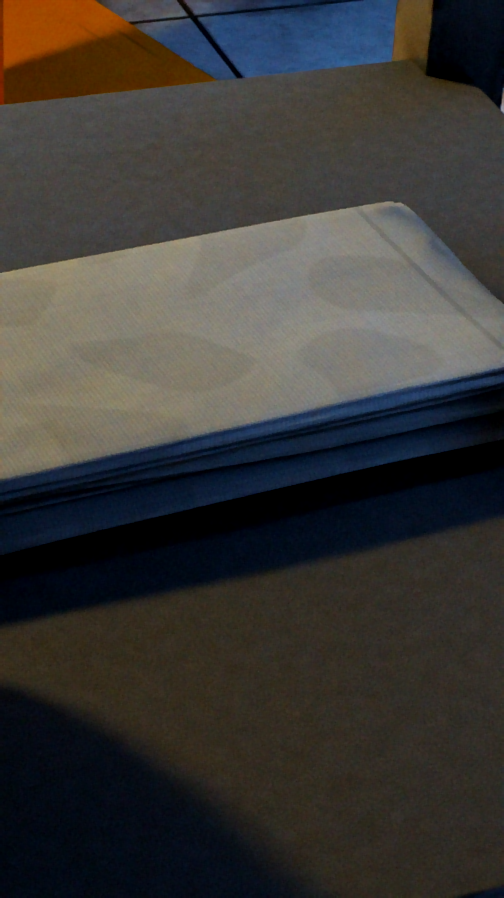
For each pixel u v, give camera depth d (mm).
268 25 1957
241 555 680
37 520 677
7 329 724
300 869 577
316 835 587
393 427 711
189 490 692
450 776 608
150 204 848
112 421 685
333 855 582
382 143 896
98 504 685
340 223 788
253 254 767
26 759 604
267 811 593
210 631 651
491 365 720
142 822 588
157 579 669
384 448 716
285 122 906
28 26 1899
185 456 680
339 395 701
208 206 849
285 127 903
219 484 696
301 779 604
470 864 582
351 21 1972
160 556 677
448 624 659
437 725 624
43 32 1892
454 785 605
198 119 905
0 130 888
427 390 709
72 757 606
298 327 733
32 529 674
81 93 1806
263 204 852
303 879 575
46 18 1914
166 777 602
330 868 578
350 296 750
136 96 918
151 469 684
